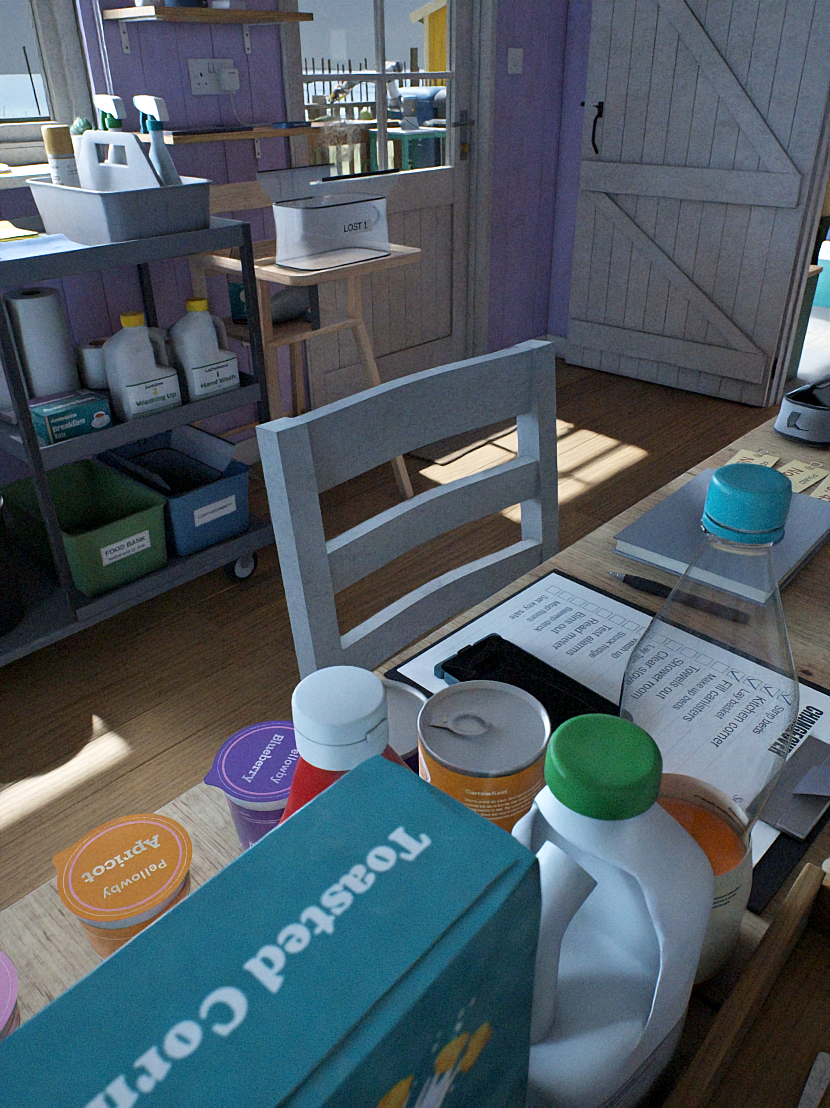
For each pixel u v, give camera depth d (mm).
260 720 1752
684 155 3129
